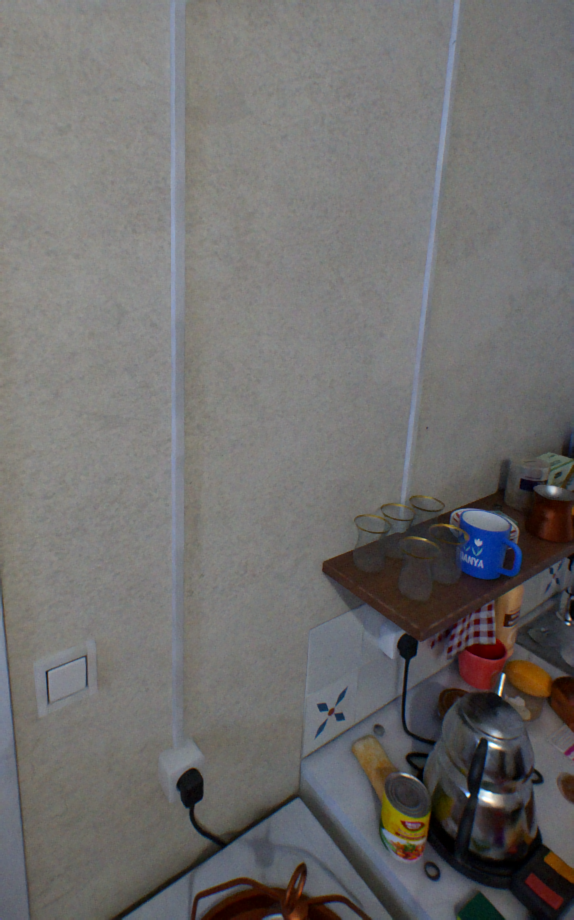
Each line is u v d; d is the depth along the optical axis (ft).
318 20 2.324
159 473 2.364
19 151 1.790
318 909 2.663
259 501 2.733
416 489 3.482
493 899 2.658
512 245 3.498
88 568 2.269
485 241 3.326
